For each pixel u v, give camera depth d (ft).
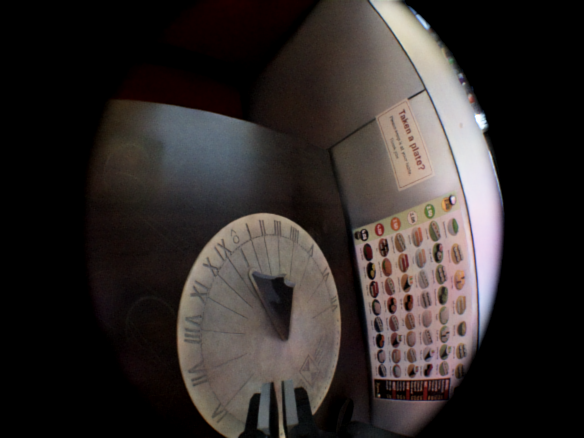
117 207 0.410
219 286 0.585
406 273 0.954
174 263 0.517
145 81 1.251
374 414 1.074
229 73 2.005
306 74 1.497
